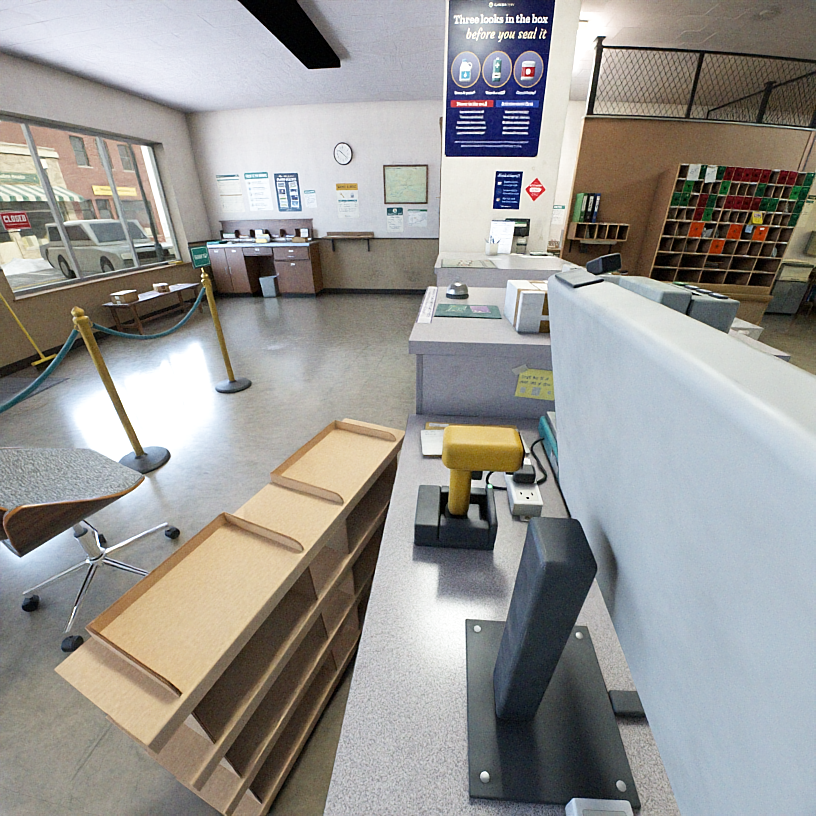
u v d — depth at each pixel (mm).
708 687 141
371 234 6620
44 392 3220
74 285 4303
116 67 3874
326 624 1090
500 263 2299
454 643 448
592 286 251
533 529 272
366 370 3650
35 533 976
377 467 1123
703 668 144
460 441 507
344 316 5587
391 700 392
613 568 259
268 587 754
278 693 922
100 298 4645
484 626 459
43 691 1132
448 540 568
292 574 798
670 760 192
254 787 892
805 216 5816
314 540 867
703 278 4397
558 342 318
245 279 6718
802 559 85
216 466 2256
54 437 2539
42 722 1054
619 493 221
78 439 2518
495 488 700
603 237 4117
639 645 224
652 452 165
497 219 2869
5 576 1516
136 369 3701
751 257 3933
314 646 1031
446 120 2567
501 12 2233
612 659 428
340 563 1048
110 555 1476
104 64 3763
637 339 165
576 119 5512
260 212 6591
